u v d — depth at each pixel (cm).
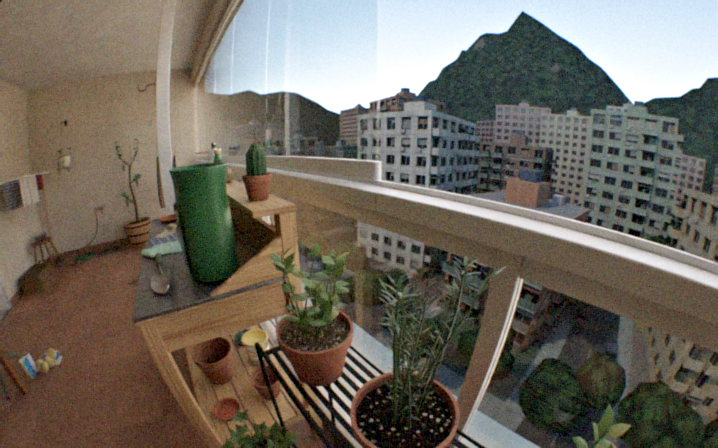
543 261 29.1
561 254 27.1
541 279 32.5
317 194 69.6
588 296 27.2
